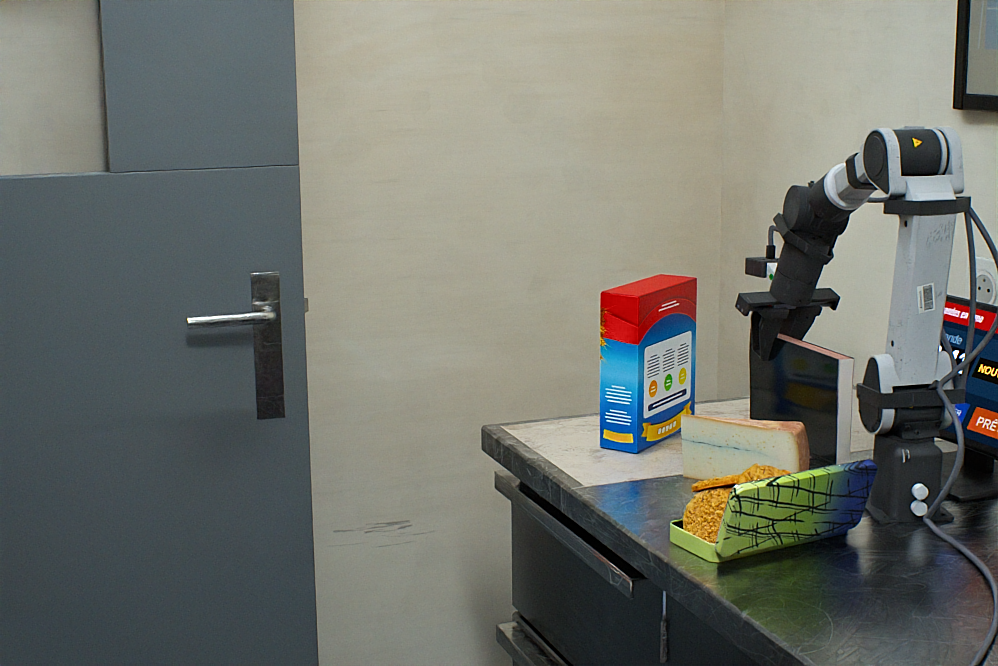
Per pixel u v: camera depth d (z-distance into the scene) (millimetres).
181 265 2171
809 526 1556
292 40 2160
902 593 1436
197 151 2147
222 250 2187
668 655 1637
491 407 2557
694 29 2556
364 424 2479
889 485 1644
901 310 1613
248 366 2234
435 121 2422
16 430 2140
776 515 1519
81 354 2149
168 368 2195
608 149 2542
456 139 2440
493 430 2035
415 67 2392
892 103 2134
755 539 1524
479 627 2631
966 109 1952
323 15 2322
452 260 2479
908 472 1629
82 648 2235
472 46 2419
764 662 1357
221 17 2120
